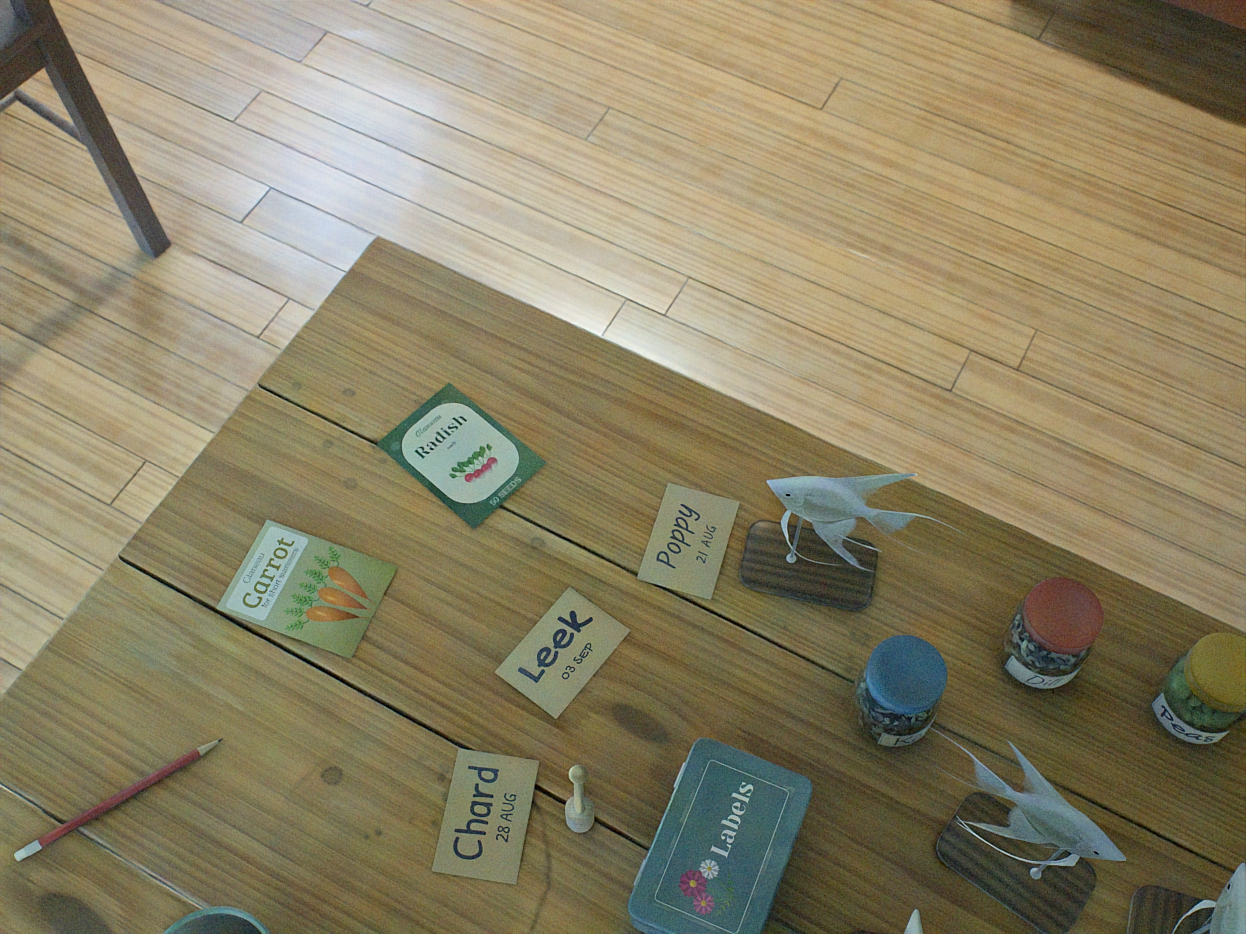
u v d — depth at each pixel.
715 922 0.919
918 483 1.140
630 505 1.129
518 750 1.028
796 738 1.034
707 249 2.190
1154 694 1.030
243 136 2.302
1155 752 1.030
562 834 0.998
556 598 1.088
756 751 1.029
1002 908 0.974
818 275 2.166
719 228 2.211
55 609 1.884
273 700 1.046
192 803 1.007
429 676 1.056
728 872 0.935
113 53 2.393
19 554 1.924
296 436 1.159
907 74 2.378
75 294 2.142
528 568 1.101
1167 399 2.057
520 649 1.065
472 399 1.179
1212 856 0.993
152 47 2.400
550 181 2.257
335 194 2.242
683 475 1.143
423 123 2.318
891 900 0.976
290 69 2.377
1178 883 0.983
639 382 1.187
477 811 1.002
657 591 1.092
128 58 2.387
